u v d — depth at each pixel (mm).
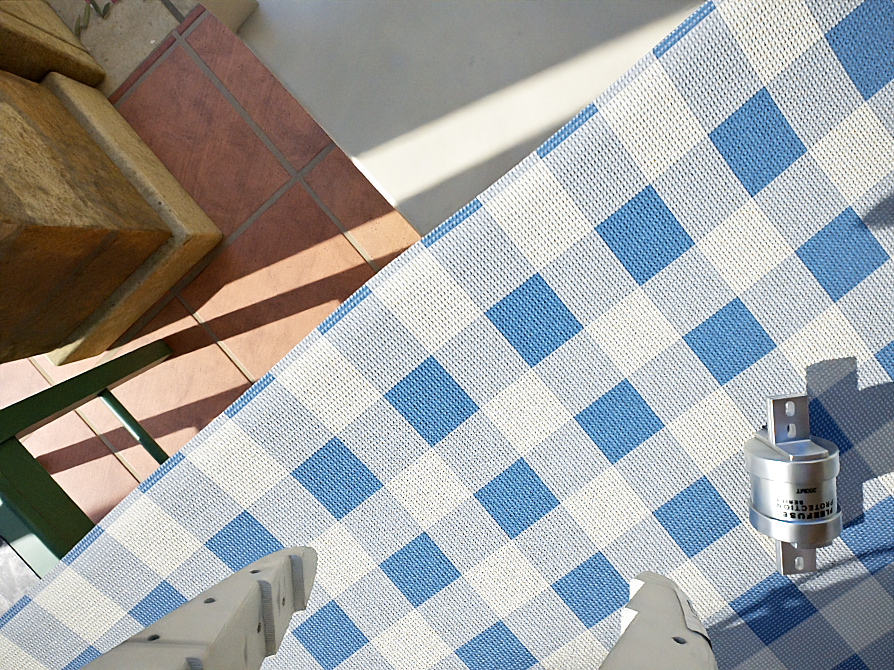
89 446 1051
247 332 997
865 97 188
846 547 211
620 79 184
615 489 214
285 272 977
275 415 212
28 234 584
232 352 1005
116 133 878
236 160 957
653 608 81
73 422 1047
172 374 1019
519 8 468
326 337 204
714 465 210
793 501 183
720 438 209
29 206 593
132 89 954
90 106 865
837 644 217
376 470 219
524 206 194
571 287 203
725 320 203
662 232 198
